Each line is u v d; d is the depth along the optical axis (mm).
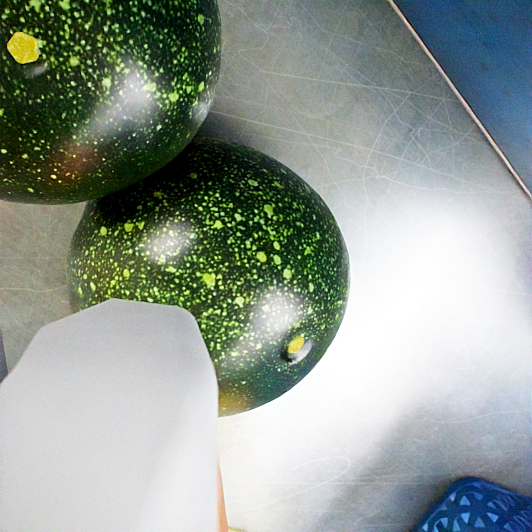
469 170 312
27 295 290
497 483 436
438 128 297
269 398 218
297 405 359
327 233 206
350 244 316
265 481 383
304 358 212
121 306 101
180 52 158
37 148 154
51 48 141
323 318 207
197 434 56
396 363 361
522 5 173
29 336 300
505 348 376
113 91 150
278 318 191
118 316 93
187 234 181
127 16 145
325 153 290
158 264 180
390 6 265
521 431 415
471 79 255
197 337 88
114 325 88
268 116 276
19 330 298
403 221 317
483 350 372
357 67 274
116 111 154
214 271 180
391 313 343
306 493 396
